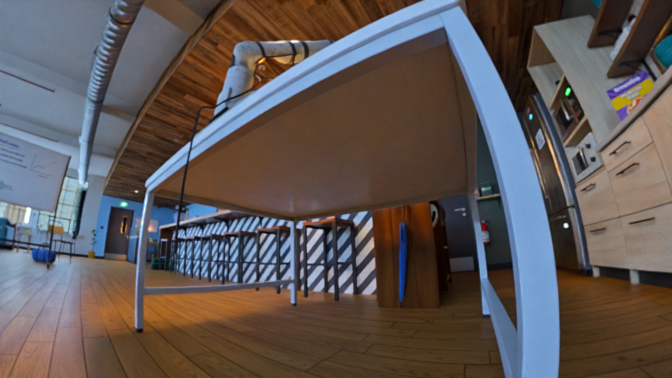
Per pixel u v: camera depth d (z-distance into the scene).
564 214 1.476
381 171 0.908
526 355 0.142
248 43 0.671
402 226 1.501
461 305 1.286
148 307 1.208
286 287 2.648
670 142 0.400
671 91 0.335
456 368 0.545
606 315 0.536
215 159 0.735
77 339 0.515
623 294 0.640
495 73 0.212
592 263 1.149
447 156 0.773
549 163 1.643
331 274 2.350
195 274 3.997
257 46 0.687
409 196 1.310
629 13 0.610
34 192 1.874
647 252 0.585
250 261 3.052
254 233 3.019
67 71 2.248
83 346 0.487
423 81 0.418
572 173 1.394
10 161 1.550
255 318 1.250
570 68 1.099
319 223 2.130
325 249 2.401
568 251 1.437
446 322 1.003
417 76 0.406
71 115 3.248
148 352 0.599
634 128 0.605
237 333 0.955
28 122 2.938
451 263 3.320
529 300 0.155
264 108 0.455
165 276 3.241
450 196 1.212
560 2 1.257
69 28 1.635
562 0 1.226
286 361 0.688
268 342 0.868
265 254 2.975
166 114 2.955
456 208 3.473
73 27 1.653
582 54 1.043
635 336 0.323
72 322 0.639
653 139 0.495
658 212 0.512
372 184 1.069
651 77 0.647
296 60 0.828
